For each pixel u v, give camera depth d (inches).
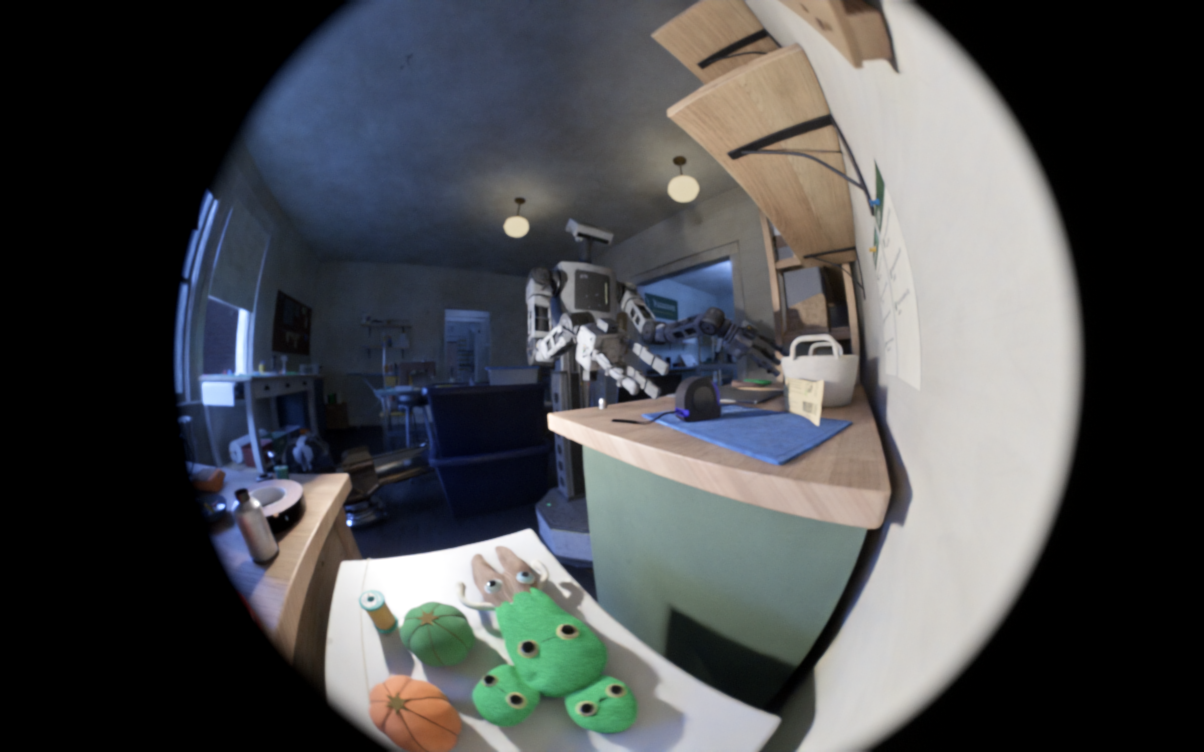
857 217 14.79
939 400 3.24
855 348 30.43
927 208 2.50
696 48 11.80
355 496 33.60
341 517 8.30
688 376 234.07
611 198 101.35
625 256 144.14
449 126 46.65
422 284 141.97
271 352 42.97
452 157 60.21
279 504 3.31
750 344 27.88
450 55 23.51
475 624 5.39
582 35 28.11
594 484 18.27
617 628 6.31
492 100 42.68
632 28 26.90
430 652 2.90
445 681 2.47
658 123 59.15
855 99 3.42
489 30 20.80
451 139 52.14
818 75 5.39
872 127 3.48
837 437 9.49
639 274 134.14
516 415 59.13
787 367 18.74
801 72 5.81
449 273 155.16
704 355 253.92
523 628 5.08
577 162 76.50
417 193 71.99
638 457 11.77
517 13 18.48
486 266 164.05
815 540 7.02
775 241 41.37
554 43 29.27
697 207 105.74
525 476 59.37
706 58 12.72
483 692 2.36
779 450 8.87
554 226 122.41
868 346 25.39
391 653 2.39
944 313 2.86
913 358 5.53
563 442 46.40
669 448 10.88
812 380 16.49
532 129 57.58
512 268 174.50
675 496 12.49
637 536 14.70
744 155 13.18
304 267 65.74
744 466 8.20
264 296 33.99
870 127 3.63
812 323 37.88
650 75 41.28
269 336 40.90
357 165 42.29
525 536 11.94
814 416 11.53
